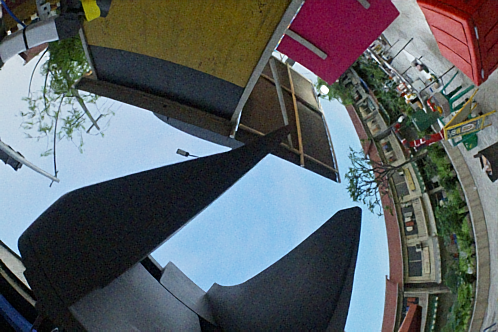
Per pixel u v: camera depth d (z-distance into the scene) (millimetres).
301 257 54
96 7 133
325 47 394
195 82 607
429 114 2317
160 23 365
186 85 625
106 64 490
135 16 322
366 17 258
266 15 341
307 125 1296
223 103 707
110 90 607
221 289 78
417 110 2820
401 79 1534
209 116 787
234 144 981
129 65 514
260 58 472
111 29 343
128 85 622
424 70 1142
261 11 331
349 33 325
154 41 426
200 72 559
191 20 366
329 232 52
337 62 429
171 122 851
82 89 527
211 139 964
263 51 455
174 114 728
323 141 1298
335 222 54
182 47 458
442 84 876
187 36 419
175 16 348
